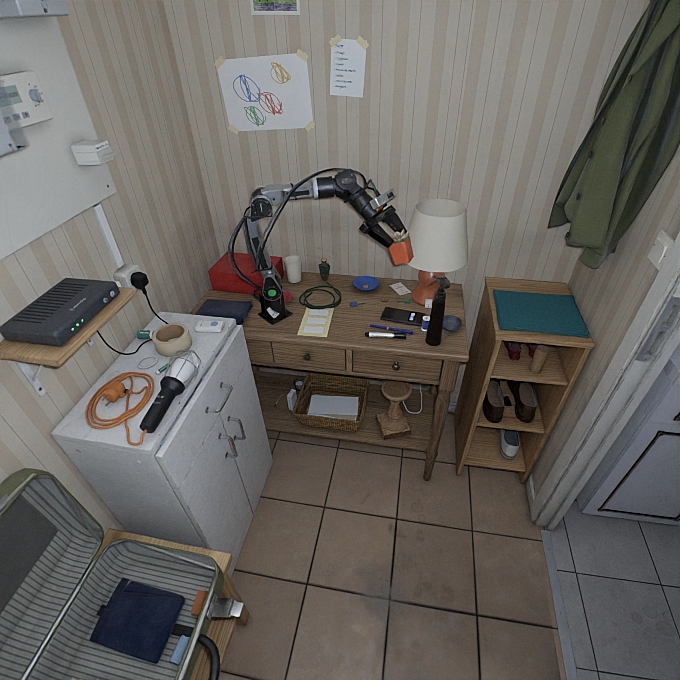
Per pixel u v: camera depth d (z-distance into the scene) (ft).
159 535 3.933
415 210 4.163
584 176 3.315
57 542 3.123
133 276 3.618
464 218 4.080
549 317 4.260
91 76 3.085
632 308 3.422
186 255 4.736
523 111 3.869
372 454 6.081
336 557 4.924
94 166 3.165
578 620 4.320
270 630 4.327
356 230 4.983
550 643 4.165
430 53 3.711
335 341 4.274
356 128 4.245
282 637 4.275
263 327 4.489
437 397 4.649
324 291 5.042
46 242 2.869
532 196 4.353
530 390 5.372
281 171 4.681
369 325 4.480
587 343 3.969
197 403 3.382
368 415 5.883
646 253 3.281
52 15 2.449
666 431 3.852
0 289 2.564
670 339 3.086
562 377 4.430
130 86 3.519
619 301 3.651
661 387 3.596
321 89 4.068
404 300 4.828
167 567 3.453
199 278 5.087
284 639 4.260
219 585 3.176
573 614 4.367
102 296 2.805
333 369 4.643
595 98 3.689
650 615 4.321
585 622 4.301
